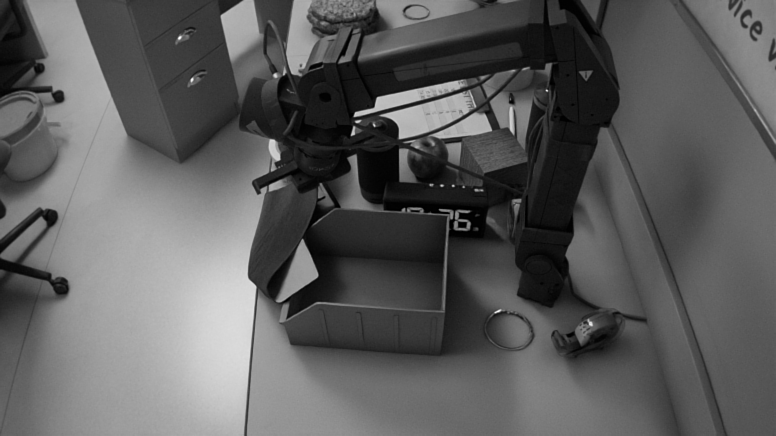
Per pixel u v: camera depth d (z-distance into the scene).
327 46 0.592
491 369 0.771
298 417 0.733
